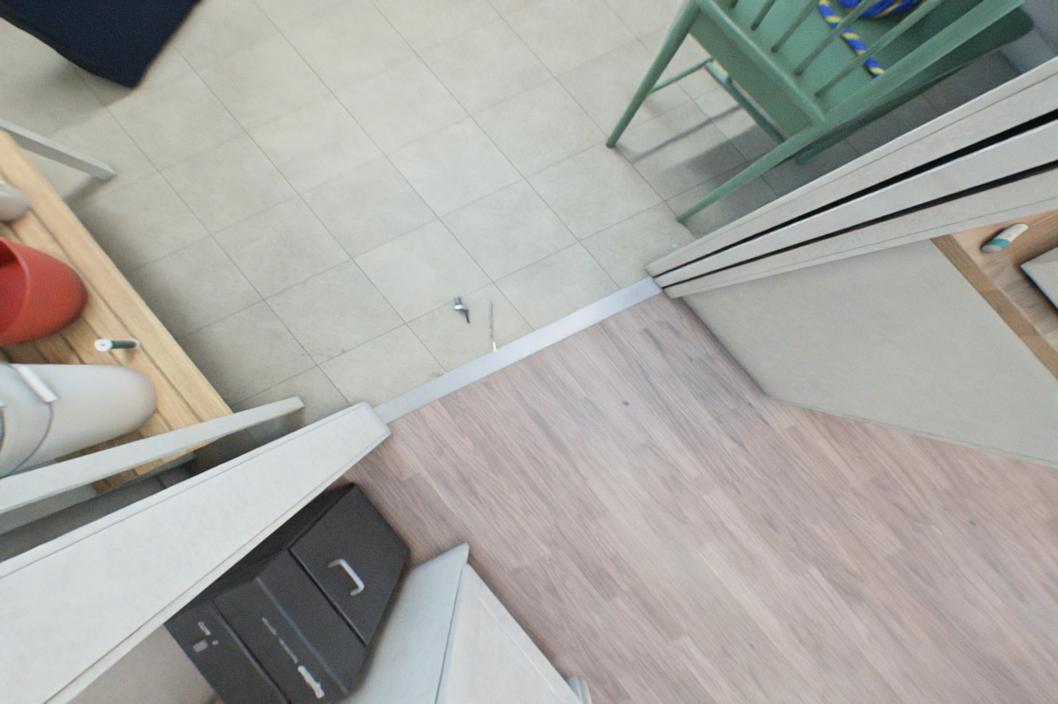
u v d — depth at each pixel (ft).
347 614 2.221
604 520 3.235
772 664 3.182
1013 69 3.460
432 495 3.238
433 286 3.329
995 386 1.550
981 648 3.197
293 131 3.394
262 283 3.323
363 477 3.242
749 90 2.114
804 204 1.592
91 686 1.995
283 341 3.298
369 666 2.268
